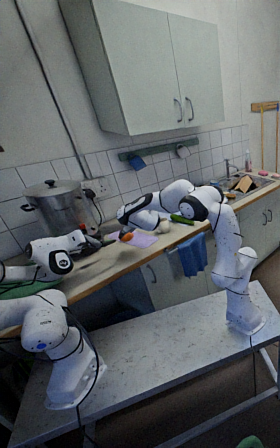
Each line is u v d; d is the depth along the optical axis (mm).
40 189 1221
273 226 2730
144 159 1847
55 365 955
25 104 1254
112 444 1425
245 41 2311
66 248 1113
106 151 1618
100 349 1148
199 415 1561
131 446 1420
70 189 1258
